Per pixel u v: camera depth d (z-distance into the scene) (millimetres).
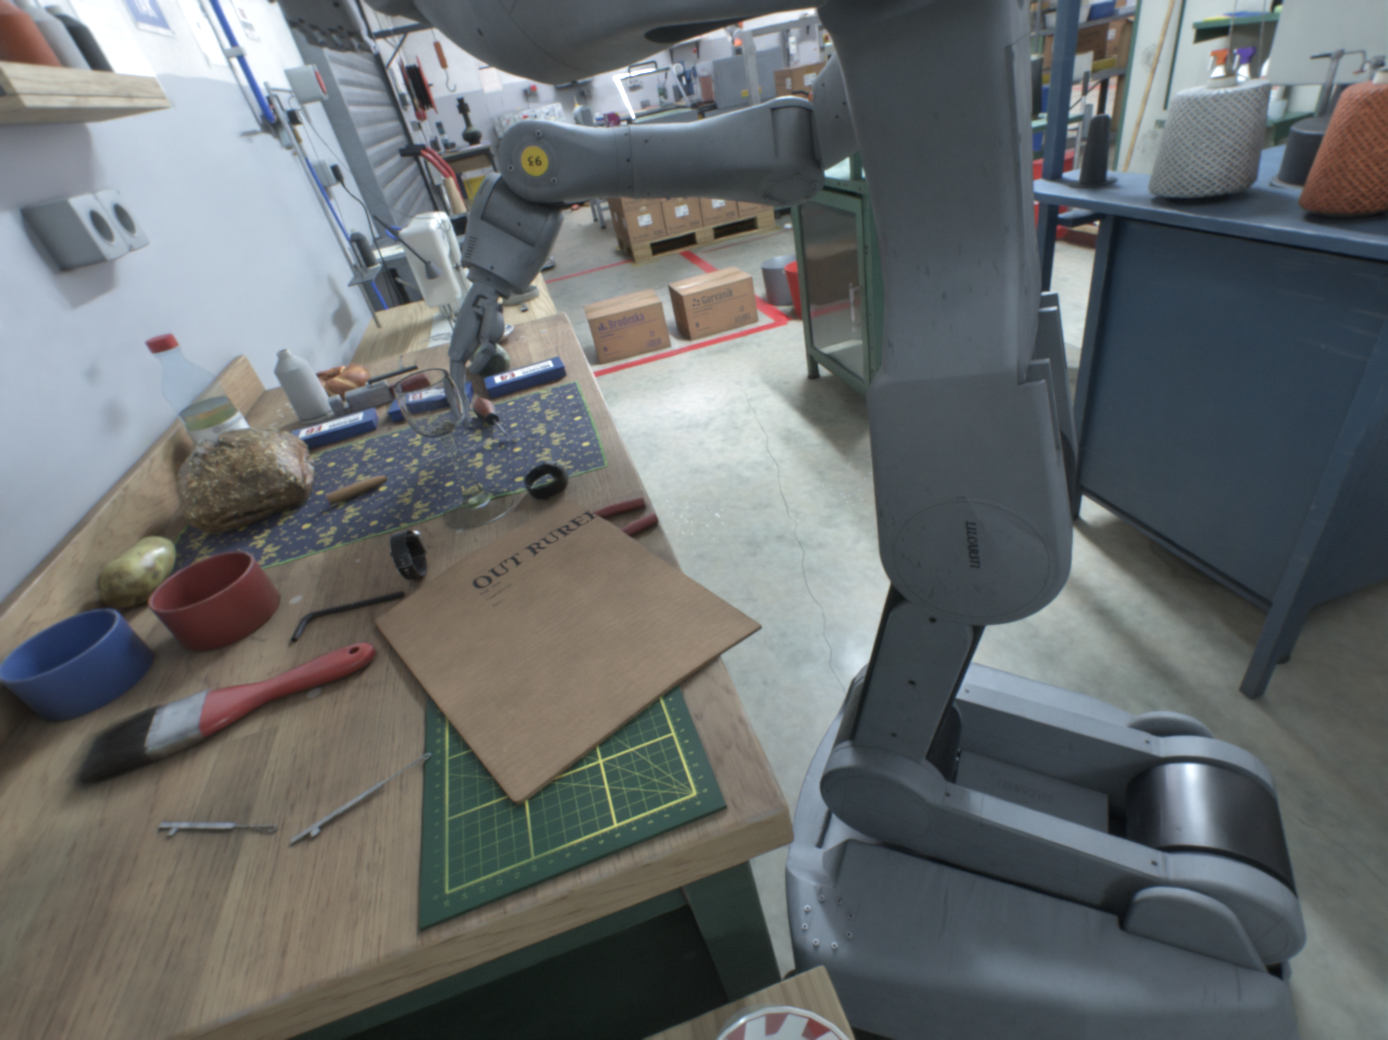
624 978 559
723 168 807
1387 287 972
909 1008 788
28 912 432
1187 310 1401
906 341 506
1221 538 1493
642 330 3643
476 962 391
